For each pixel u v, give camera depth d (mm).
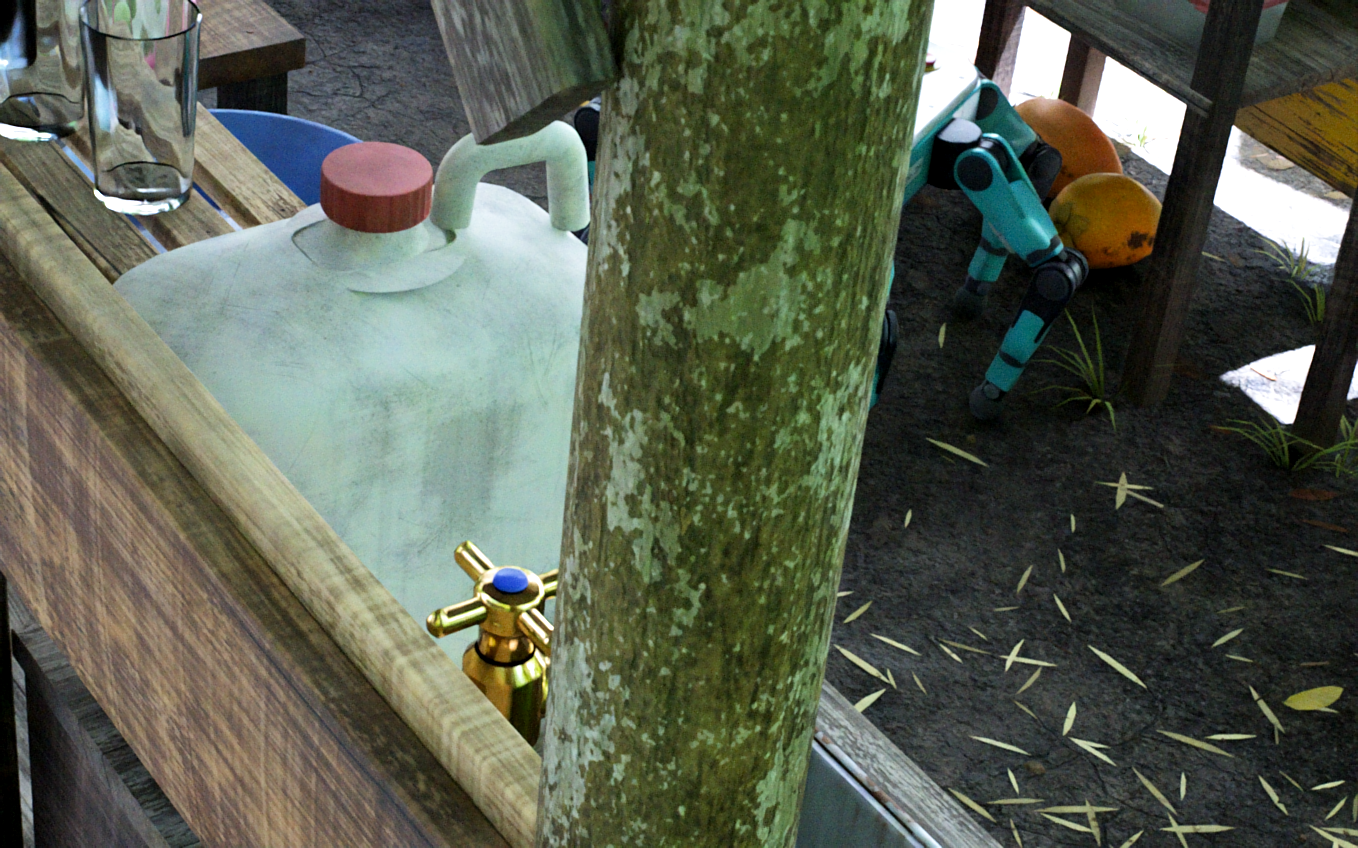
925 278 3698
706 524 669
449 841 896
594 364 667
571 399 1351
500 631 972
